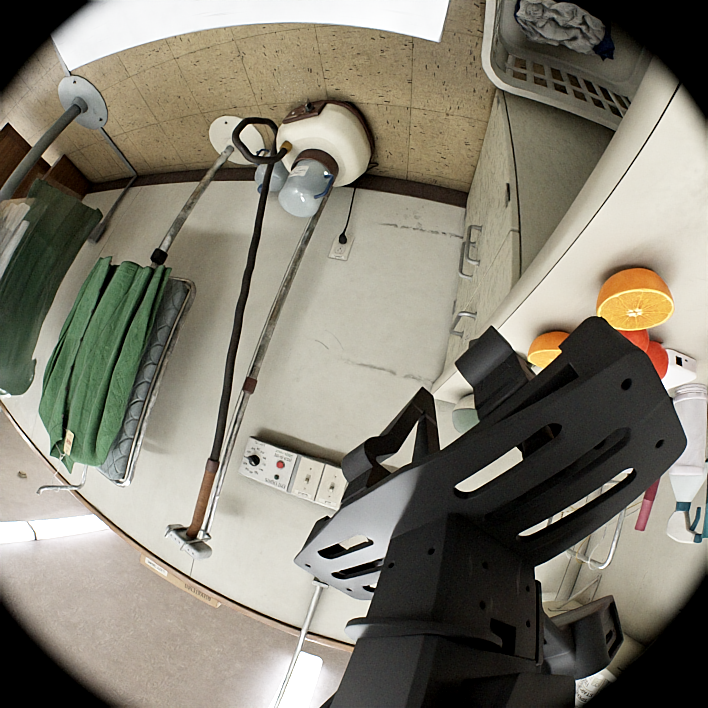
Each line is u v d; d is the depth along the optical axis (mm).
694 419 233
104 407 667
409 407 165
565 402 50
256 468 815
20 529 1262
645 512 288
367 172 1178
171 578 859
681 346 203
